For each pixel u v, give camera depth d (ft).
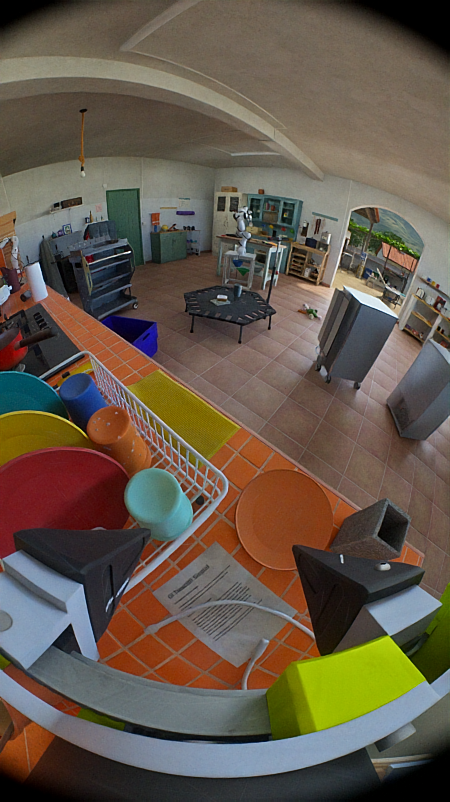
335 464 4.378
